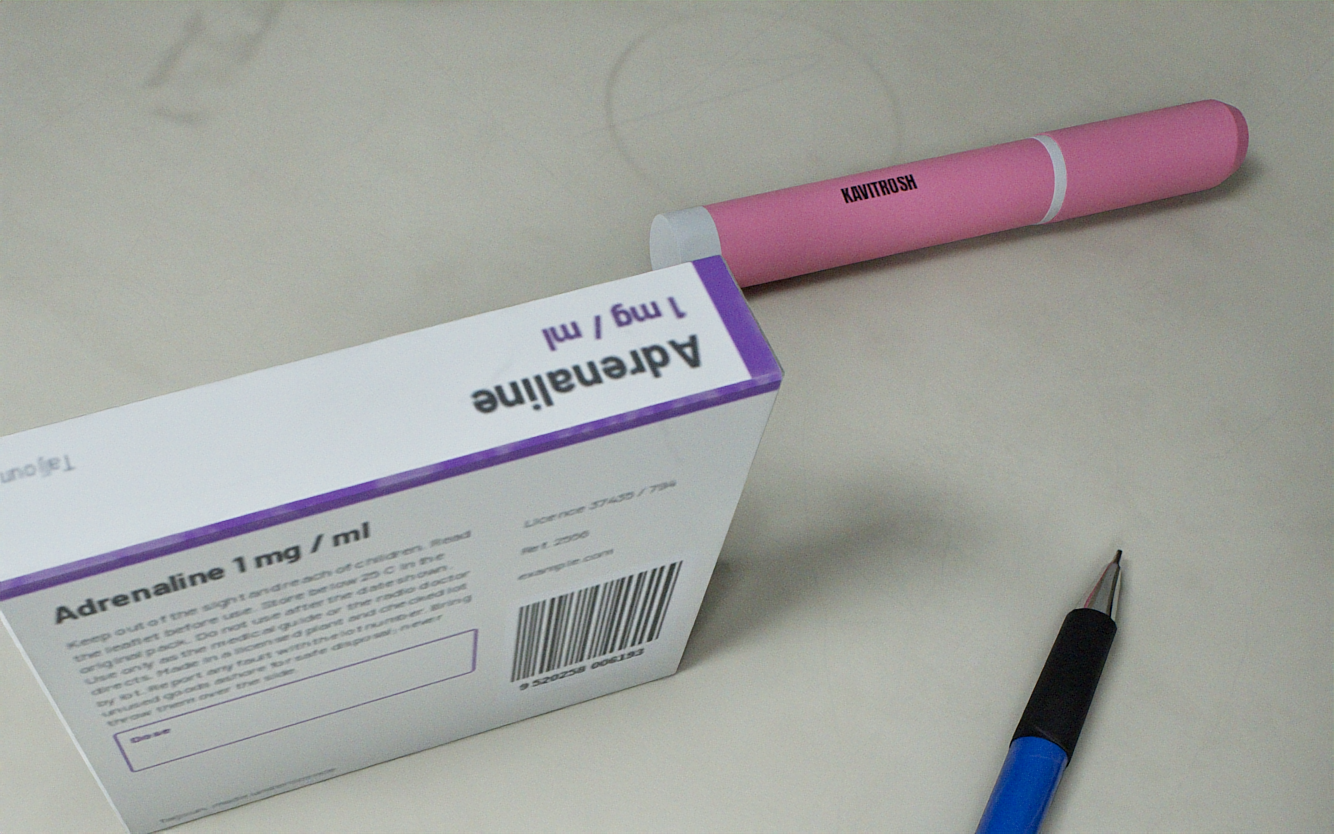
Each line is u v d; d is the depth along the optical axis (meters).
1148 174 0.262
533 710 0.227
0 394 0.251
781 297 0.264
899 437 0.253
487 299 0.262
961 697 0.234
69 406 0.250
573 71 0.284
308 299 0.260
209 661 0.177
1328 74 0.292
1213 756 0.232
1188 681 0.237
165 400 0.157
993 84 0.287
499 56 0.285
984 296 0.266
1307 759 0.232
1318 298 0.269
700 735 0.230
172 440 0.155
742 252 0.251
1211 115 0.262
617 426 0.159
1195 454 0.254
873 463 0.251
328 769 0.221
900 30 0.291
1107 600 0.233
